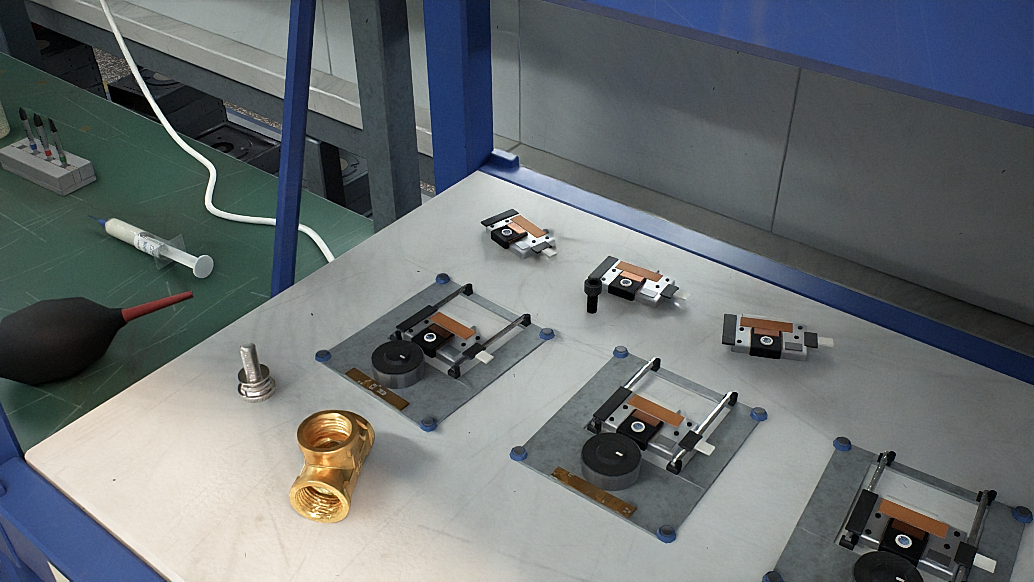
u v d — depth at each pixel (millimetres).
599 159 830
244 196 865
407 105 706
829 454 455
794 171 716
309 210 845
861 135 669
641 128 786
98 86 1874
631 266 571
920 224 674
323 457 412
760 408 474
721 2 91
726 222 770
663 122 769
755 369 504
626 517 424
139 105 1953
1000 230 640
